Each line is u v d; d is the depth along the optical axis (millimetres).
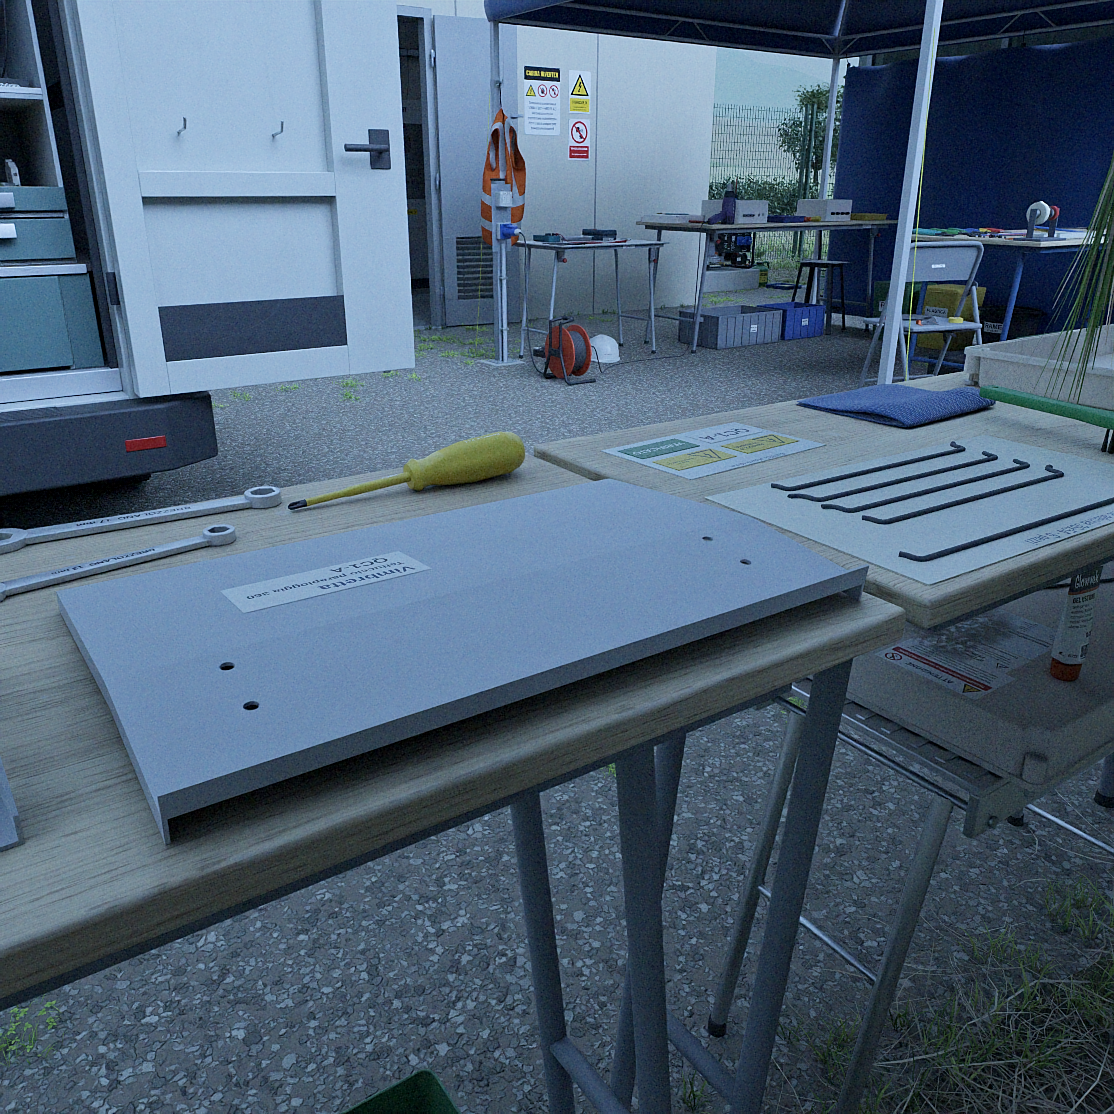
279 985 1296
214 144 2383
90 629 479
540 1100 1135
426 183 6930
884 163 6803
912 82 6508
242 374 2551
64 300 2495
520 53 6957
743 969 1325
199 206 2408
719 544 585
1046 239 4181
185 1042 1210
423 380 5283
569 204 7583
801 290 9844
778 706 1993
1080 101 5630
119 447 2431
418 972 1318
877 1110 1124
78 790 385
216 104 2358
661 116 7823
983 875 1507
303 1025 1235
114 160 2229
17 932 312
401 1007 1262
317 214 2581
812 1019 1246
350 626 471
